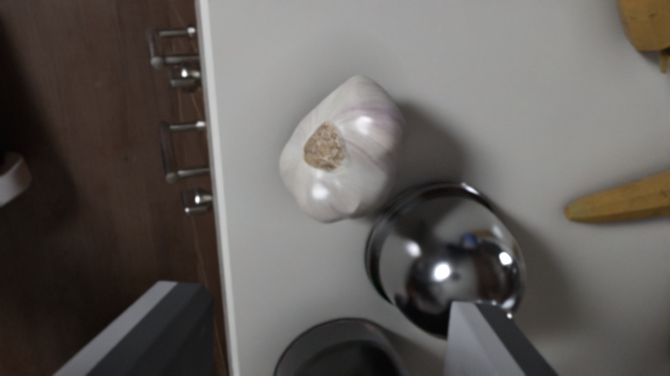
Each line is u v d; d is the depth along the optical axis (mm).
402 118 263
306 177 272
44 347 1317
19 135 1128
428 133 324
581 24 327
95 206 1227
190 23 589
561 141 355
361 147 257
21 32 1062
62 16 1072
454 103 322
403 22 295
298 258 330
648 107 365
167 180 505
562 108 345
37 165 1160
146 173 1233
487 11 306
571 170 366
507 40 316
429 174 335
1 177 992
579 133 356
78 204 1215
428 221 309
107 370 61
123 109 1168
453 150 333
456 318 91
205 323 88
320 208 269
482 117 331
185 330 78
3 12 1041
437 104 319
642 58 349
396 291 313
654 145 379
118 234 1266
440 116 322
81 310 1309
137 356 65
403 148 323
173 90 1183
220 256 335
